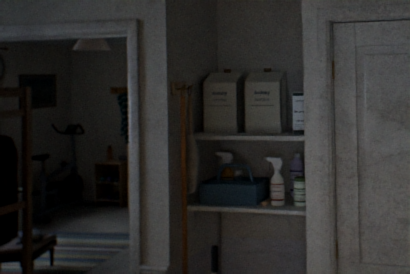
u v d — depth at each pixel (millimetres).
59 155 7675
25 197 3336
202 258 2739
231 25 2923
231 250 2928
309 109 2264
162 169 2444
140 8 2470
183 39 2587
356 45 2215
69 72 7885
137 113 2456
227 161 2730
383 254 2194
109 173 7700
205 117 2670
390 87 2183
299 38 2824
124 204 7393
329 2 2240
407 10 2138
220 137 2545
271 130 2589
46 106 7432
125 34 2522
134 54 2459
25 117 3336
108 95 7753
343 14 2206
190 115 2532
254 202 2550
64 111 7777
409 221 2166
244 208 2515
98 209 7324
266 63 2872
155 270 2431
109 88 7749
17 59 7002
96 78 7803
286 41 2842
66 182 7344
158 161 2449
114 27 2485
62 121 7737
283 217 2851
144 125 2467
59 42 7672
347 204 2228
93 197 7804
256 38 2886
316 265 2259
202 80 2766
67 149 7825
